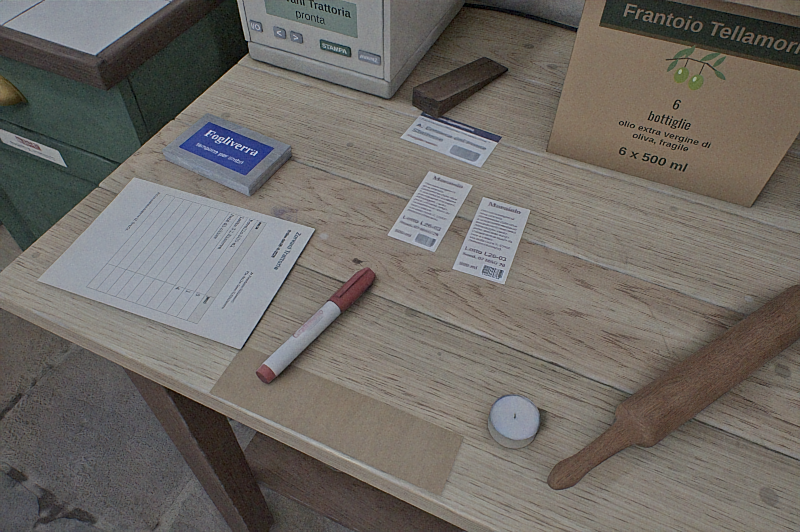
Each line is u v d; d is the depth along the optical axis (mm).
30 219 1146
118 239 592
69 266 570
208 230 601
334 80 745
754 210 632
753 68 533
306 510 1270
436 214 621
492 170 664
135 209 618
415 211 623
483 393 497
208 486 993
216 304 545
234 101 733
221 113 718
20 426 1373
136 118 779
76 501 1274
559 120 648
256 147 659
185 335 527
